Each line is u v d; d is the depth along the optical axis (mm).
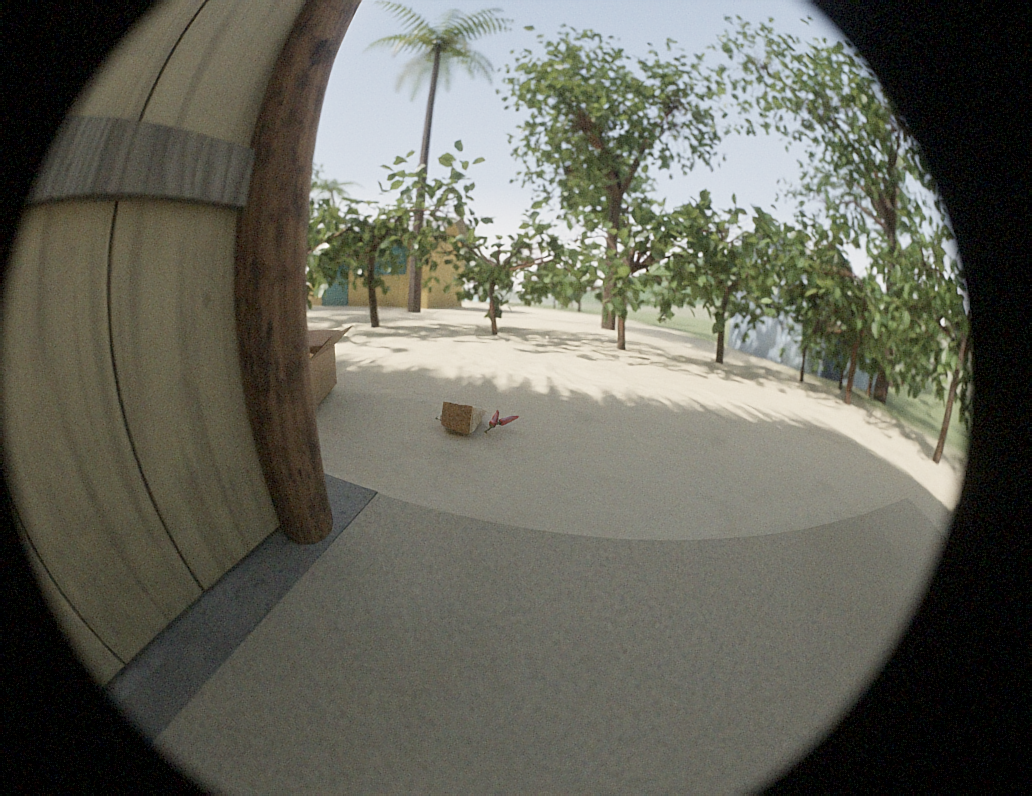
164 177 125
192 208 188
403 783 86
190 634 148
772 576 283
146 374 172
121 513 119
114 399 130
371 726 148
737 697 117
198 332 239
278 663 184
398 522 487
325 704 157
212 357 265
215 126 166
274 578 303
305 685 171
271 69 190
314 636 241
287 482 353
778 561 308
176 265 190
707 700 136
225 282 267
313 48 193
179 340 213
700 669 185
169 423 204
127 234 115
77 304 72
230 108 171
